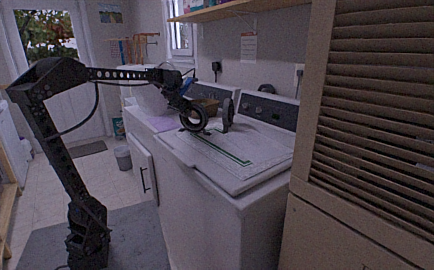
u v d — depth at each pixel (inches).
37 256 25.16
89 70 21.04
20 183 83.28
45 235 28.14
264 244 28.84
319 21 15.66
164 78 31.94
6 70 98.29
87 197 22.49
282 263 25.53
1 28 92.68
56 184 88.40
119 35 122.53
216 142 36.73
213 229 30.32
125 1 119.31
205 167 29.43
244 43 55.31
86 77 20.84
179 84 35.79
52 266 23.99
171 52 90.81
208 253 33.97
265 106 47.40
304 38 42.00
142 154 52.89
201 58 73.12
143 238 27.69
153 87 50.98
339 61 15.60
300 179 20.48
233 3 40.49
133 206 33.42
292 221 22.64
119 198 79.79
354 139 15.82
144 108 57.61
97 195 81.51
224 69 64.46
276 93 50.78
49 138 17.81
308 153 19.07
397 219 14.48
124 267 23.95
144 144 54.43
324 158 18.14
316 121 17.74
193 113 51.93
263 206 25.77
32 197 80.52
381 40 12.97
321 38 15.84
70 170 20.44
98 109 130.59
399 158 15.70
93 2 110.79
